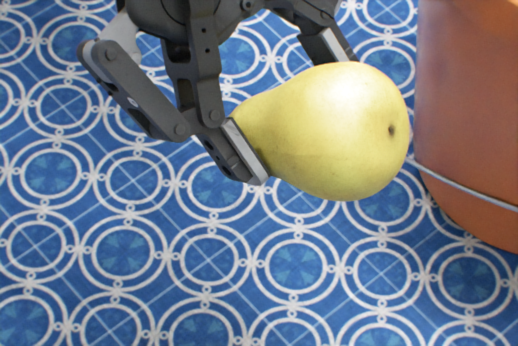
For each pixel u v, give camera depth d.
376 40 0.978
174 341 0.832
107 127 0.924
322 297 0.853
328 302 0.852
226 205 0.891
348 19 0.988
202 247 0.872
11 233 0.873
